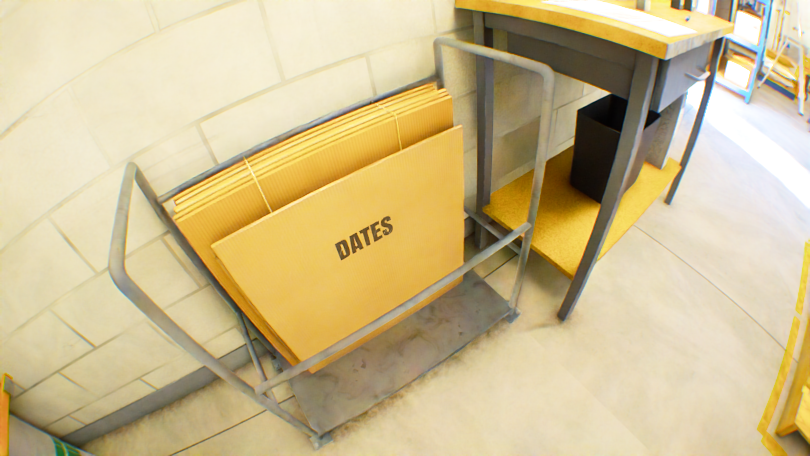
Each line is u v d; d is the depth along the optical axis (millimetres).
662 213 1255
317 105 730
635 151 568
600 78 579
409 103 703
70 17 341
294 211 632
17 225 443
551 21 535
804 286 753
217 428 902
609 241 945
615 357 882
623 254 1150
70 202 511
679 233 1157
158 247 691
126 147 539
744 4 2453
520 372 925
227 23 525
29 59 326
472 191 1215
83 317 641
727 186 1288
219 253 587
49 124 413
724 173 1362
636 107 502
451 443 811
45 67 357
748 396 611
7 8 242
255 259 641
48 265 528
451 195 856
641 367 832
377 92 792
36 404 626
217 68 566
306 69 667
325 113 752
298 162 615
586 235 980
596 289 1072
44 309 558
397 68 780
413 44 762
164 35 471
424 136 743
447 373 967
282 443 861
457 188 854
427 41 776
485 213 1145
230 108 626
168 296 771
